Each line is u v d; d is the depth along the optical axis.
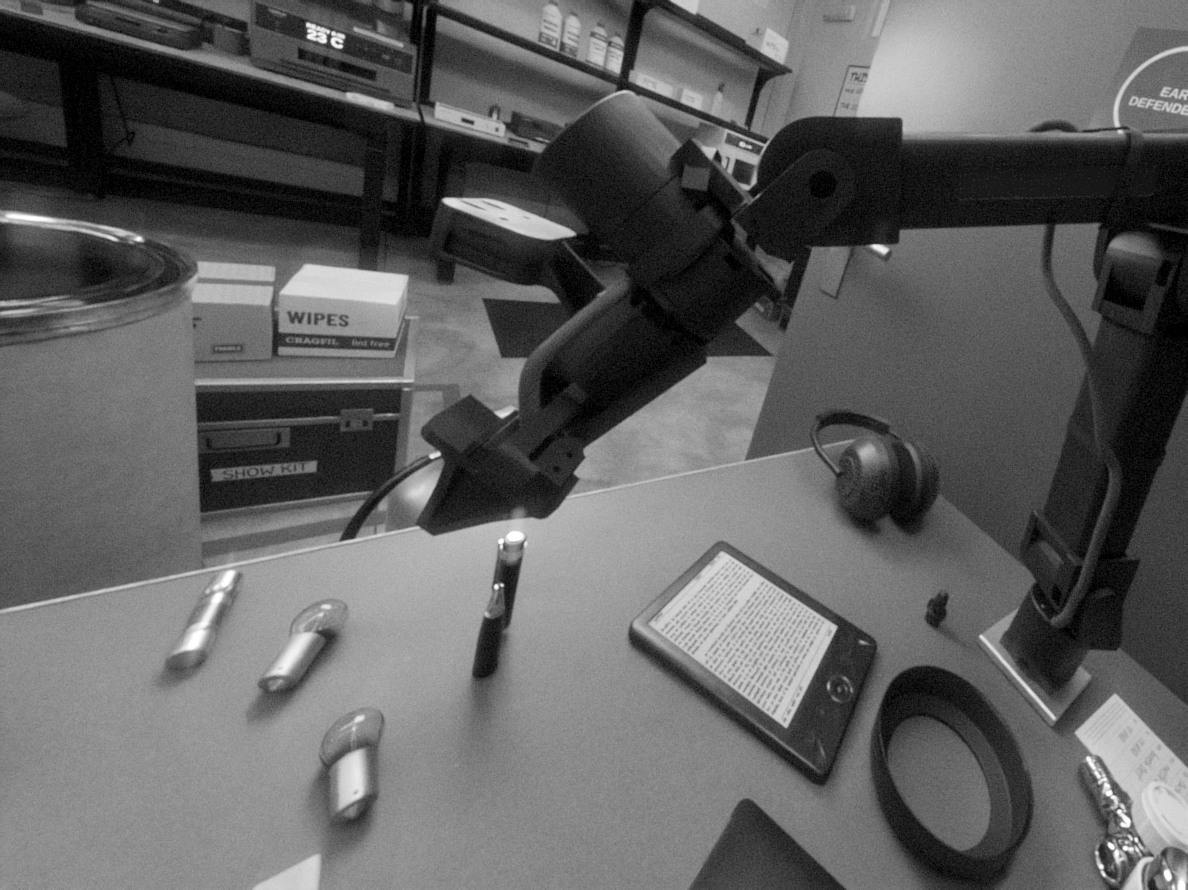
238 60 1.857
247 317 0.977
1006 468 0.660
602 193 0.202
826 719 0.318
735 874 0.230
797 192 0.212
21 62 1.826
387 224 2.694
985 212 0.245
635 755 0.273
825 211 0.217
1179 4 0.537
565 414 0.214
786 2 3.656
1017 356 0.651
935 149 0.229
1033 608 0.408
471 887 0.210
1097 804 0.327
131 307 0.624
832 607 0.415
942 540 0.556
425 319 1.994
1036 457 0.634
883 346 0.793
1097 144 0.246
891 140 0.219
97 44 1.453
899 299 0.774
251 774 0.219
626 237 0.212
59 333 0.571
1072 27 0.609
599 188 0.201
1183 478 0.532
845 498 0.528
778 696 0.323
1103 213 0.260
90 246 0.696
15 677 0.222
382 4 1.971
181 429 0.747
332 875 0.201
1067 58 0.612
